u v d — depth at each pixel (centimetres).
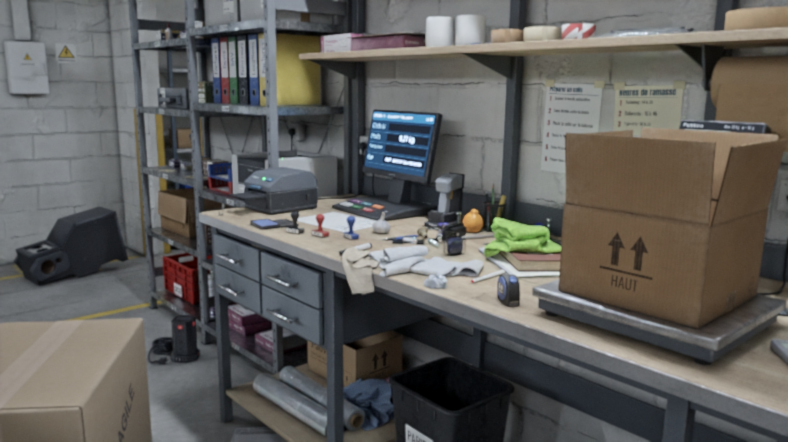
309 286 202.2
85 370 198.0
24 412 174.3
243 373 315.7
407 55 225.4
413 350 288.1
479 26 212.2
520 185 231.4
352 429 235.1
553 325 135.6
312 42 297.6
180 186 556.4
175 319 327.3
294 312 211.2
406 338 290.7
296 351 313.1
